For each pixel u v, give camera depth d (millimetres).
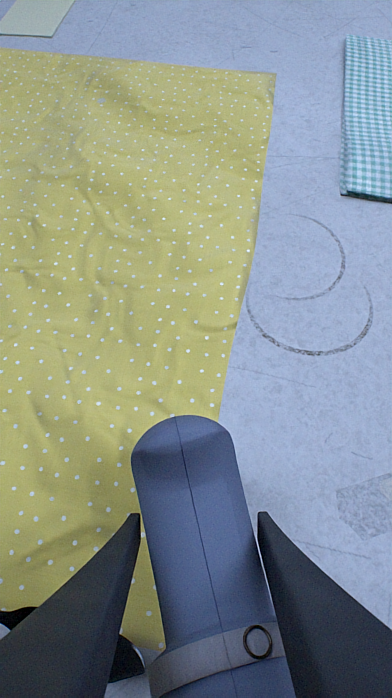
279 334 261
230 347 255
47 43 422
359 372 249
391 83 381
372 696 77
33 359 252
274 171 330
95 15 449
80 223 302
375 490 217
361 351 255
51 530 207
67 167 330
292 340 259
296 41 423
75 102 372
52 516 210
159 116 362
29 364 250
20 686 80
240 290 276
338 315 267
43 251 290
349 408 238
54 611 103
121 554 132
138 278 280
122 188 319
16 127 356
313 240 297
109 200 313
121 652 171
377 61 395
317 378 247
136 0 465
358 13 452
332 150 342
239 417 236
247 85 384
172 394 241
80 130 353
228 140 346
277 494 216
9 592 195
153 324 263
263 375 248
